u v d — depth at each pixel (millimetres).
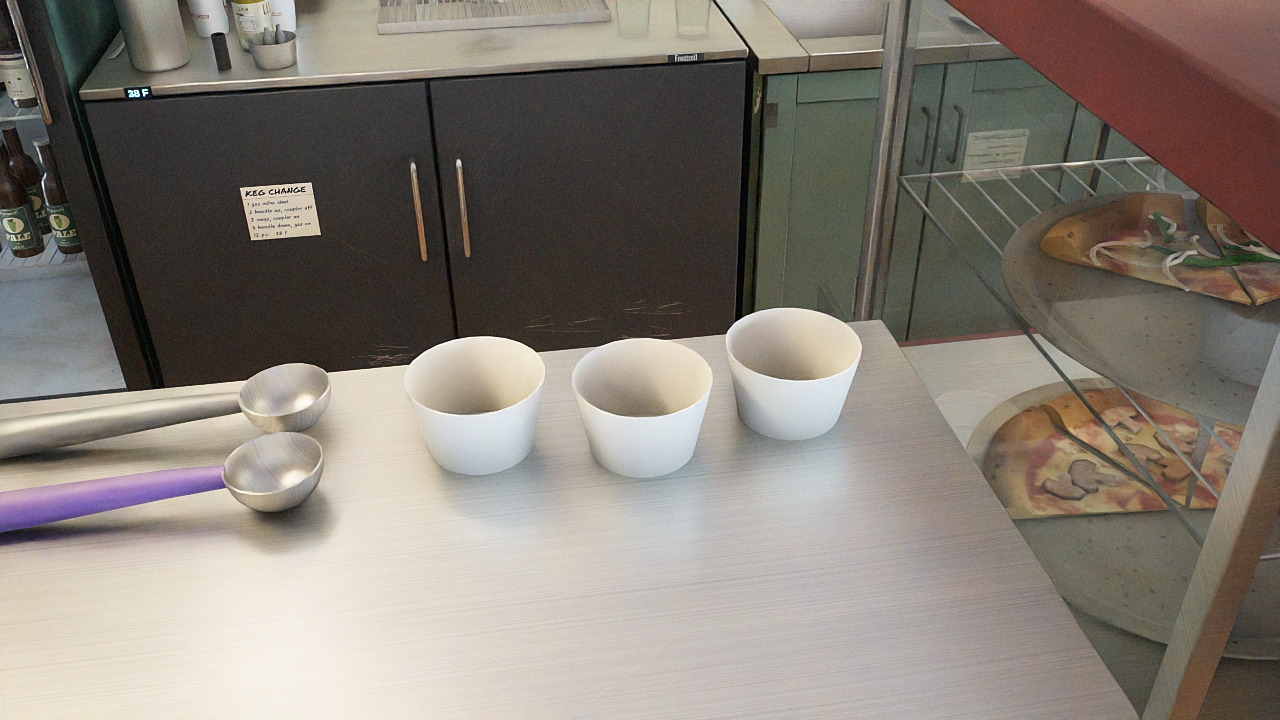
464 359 738
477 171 2204
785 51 2198
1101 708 551
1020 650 582
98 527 665
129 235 2162
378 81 2081
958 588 618
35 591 623
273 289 2271
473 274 2325
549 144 2198
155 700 560
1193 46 574
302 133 2108
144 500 659
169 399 722
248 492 646
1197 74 555
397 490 690
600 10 2301
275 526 665
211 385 784
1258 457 538
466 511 674
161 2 2021
